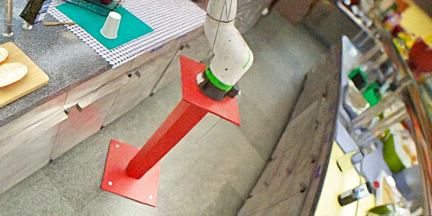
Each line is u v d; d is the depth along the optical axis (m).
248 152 1.948
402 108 0.671
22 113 0.898
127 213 1.645
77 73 0.970
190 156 1.876
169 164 1.830
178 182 1.768
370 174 0.868
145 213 1.651
